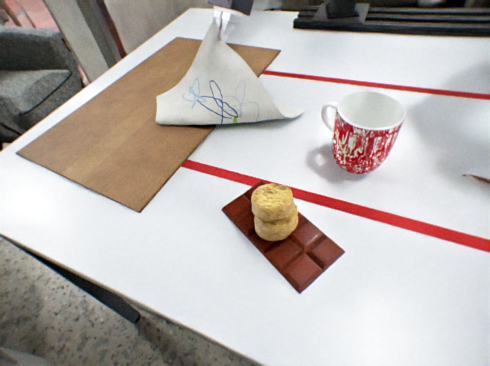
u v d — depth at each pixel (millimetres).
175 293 333
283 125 507
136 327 1053
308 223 363
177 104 564
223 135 509
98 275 359
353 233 355
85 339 1048
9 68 1346
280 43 720
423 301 296
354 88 556
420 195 380
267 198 323
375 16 711
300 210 387
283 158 454
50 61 1263
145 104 598
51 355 1027
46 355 1030
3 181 498
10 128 1047
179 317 314
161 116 543
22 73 1217
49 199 457
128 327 1057
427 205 369
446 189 381
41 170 506
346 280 319
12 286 1225
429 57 597
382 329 284
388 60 608
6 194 476
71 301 1149
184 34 831
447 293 299
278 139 485
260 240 356
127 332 1046
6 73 1234
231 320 306
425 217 358
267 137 491
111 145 521
